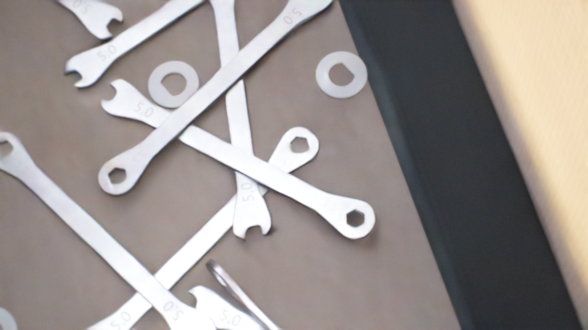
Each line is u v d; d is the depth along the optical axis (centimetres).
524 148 24.7
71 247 36.6
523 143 24.7
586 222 21.8
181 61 38.7
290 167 37.1
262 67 38.6
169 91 38.4
